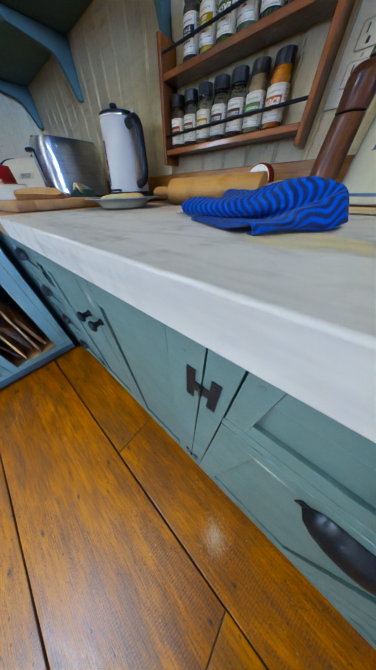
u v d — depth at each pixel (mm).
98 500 645
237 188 331
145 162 517
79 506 634
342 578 271
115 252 106
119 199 346
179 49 436
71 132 857
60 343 1125
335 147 279
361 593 242
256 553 542
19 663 424
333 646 429
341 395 54
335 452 123
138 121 462
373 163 263
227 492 534
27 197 392
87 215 295
